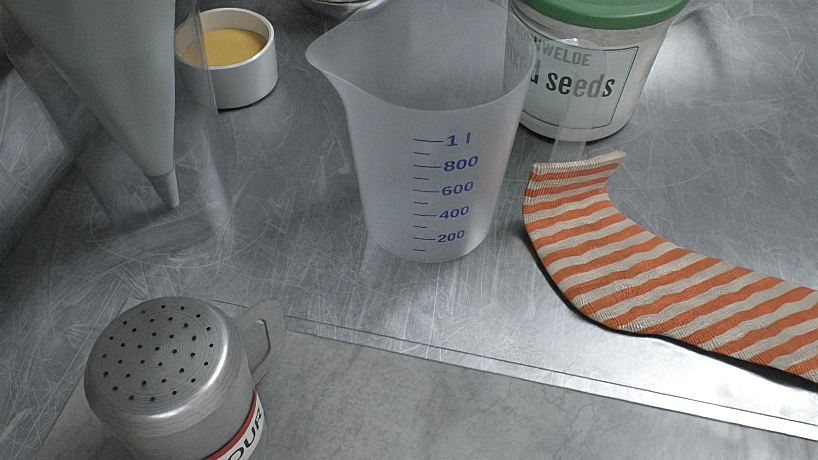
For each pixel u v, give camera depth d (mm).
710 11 695
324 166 552
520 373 425
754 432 395
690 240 511
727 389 436
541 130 570
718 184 546
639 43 494
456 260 496
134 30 364
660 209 529
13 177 483
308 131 576
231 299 472
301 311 467
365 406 401
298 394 405
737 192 541
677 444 390
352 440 389
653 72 633
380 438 390
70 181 537
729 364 447
